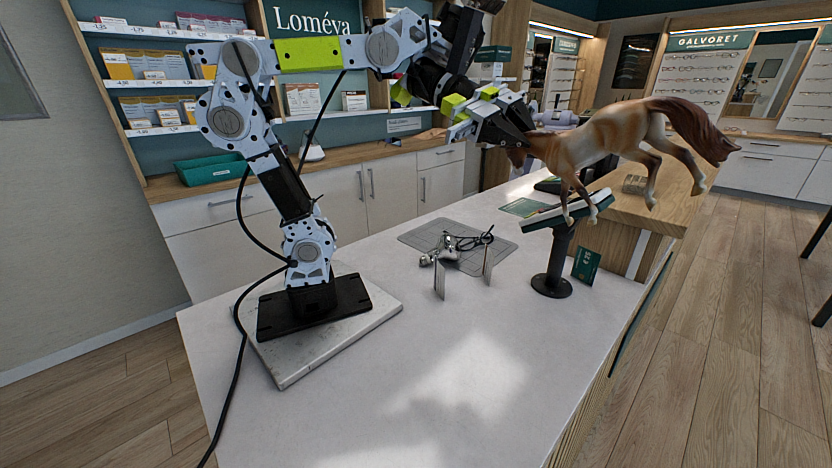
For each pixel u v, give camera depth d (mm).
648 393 1414
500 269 747
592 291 668
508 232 929
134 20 1380
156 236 1700
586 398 580
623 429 1269
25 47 1214
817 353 1615
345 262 779
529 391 454
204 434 1258
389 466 366
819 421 1295
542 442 390
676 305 1964
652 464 1153
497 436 397
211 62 379
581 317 595
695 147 274
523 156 422
